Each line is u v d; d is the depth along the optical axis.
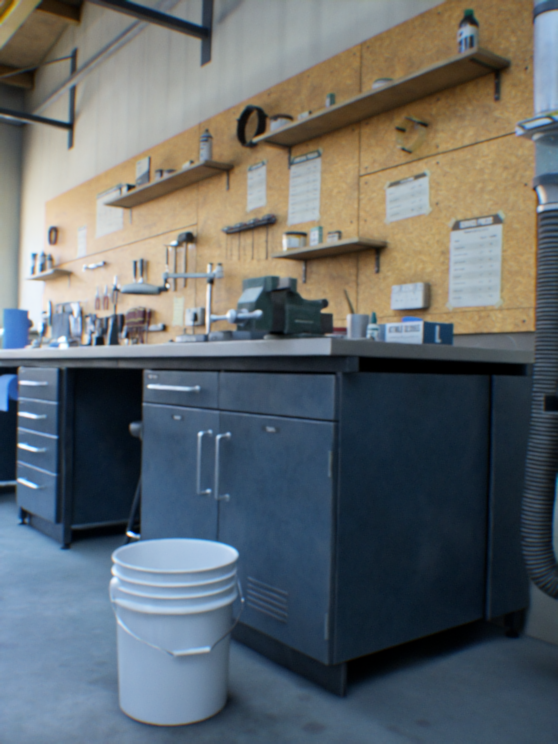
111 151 4.817
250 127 3.452
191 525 2.254
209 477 2.174
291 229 3.184
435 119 2.536
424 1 2.629
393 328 2.109
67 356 3.017
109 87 4.872
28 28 5.533
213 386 2.165
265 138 3.079
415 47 2.615
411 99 2.596
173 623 1.609
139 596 1.621
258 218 3.385
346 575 1.767
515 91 2.273
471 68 2.312
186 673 1.621
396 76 2.690
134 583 1.627
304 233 2.998
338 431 1.751
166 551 1.884
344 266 2.905
